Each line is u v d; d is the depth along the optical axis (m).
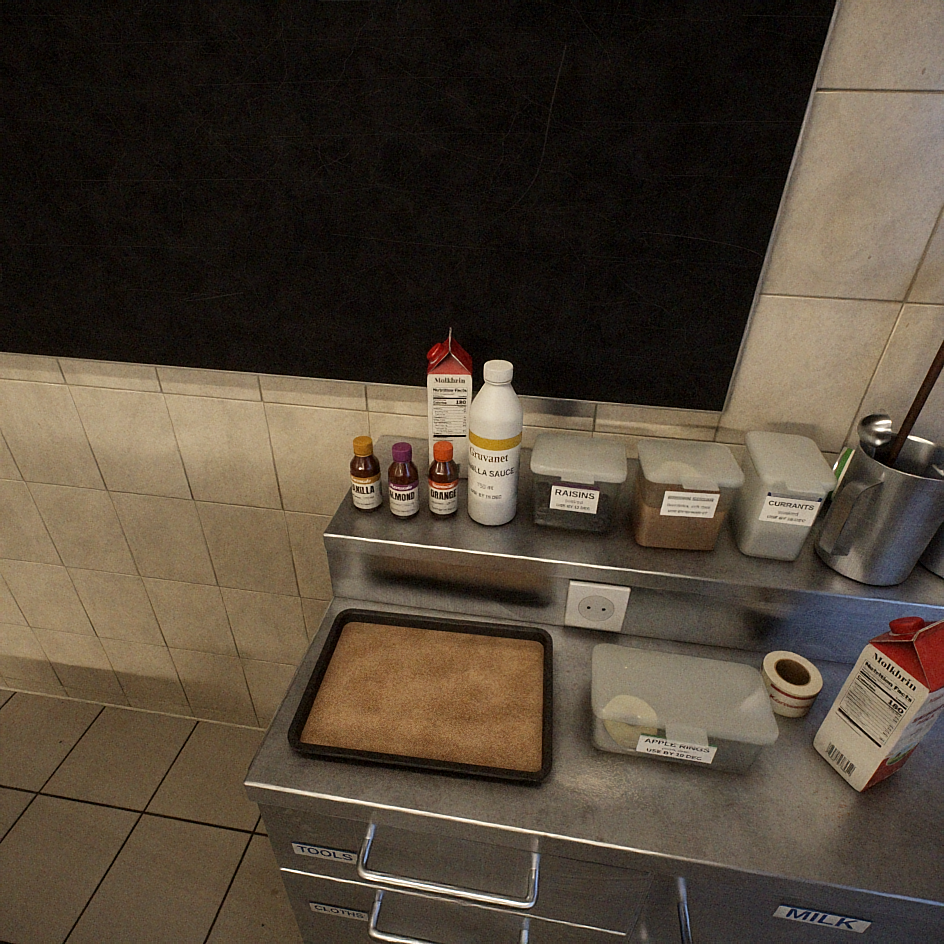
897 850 0.624
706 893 0.694
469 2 0.723
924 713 0.603
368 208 0.871
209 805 1.527
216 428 1.158
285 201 0.884
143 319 1.029
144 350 1.062
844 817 0.652
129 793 1.549
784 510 0.767
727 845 0.626
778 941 0.728
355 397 1.071
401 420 1.082
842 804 0.664
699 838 0.631
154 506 1.299
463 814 0.648
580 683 0.794
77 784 1.567
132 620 1.531
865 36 0.699
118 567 1.427
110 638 1.592
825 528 0.747
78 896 1.351
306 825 0.711
